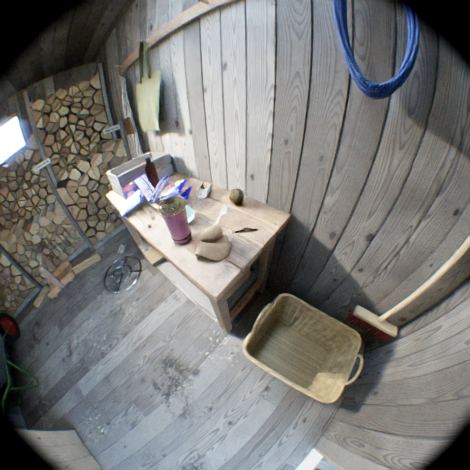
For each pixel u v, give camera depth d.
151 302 1.193
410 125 0.240
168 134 0.935
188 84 0.595
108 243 1.669
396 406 0.276
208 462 0.412
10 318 0.595
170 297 1.233
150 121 0.859
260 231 0.660
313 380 0.769
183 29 0.349
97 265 1.434
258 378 0.829
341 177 0.505
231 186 0.895
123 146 1.354
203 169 0.949
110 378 0.724
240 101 0.540
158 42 0.439
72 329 0.913
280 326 1.065
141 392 0.706
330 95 0.347
